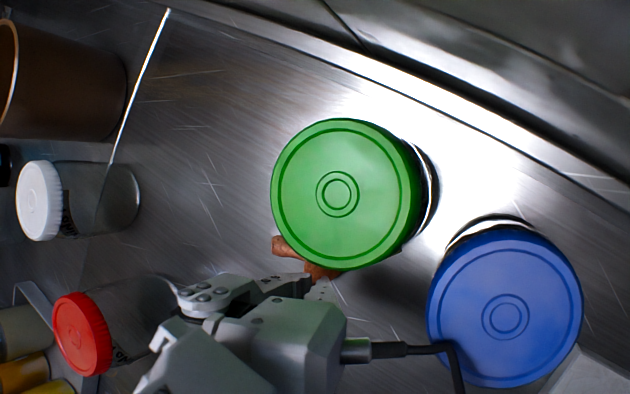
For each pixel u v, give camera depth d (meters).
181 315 0.146
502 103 0.148
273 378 0.121
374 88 0.201
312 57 0.193
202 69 0.333
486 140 0.175
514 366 0.141
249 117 0.313
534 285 0.139
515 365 0.141
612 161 0.126
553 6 0.055
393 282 0.267
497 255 0.145
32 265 0.475
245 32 0.210
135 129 0.370
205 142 0.332
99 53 0.349
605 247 0.206
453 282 0.153
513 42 0.084
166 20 0.353
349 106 0.278
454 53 0.118
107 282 0.395
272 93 0.304
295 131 0.296
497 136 0.157
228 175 0.322
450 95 0.165
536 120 0.142
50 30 0.454
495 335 0.144
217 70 0.326
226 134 0.323
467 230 0.223
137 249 0.371
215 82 0.327
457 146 0.248
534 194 0.227
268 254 0.308
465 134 0.198
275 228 0.305
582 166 0.141
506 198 0.235
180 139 0.344
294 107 0.296
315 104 0.289
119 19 0.385
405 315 0.263
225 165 0.323
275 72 0.303
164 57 0.353
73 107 0.319
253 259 0.314
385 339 0.269
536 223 0.227
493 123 0.157
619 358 0.200
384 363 0.270
